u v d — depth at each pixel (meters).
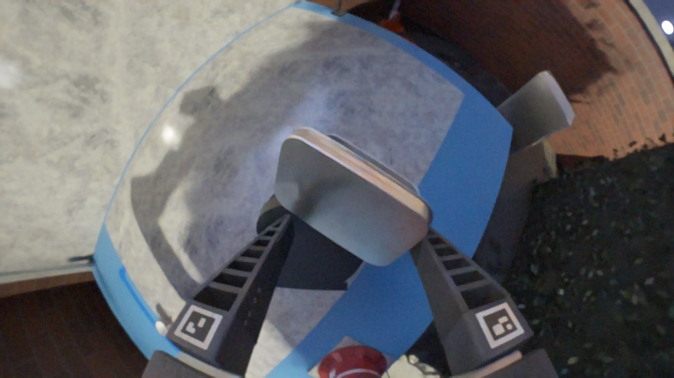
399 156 0.575
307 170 0.111
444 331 0.062
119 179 0.465
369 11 1.555
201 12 0.382
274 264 0.102
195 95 0.564
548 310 0.613
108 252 0.393
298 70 0.610
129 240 0.430
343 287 0.248
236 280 0.078
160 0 0.213
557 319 0.518
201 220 0.489
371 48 0.662
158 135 0.521
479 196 0.579
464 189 0.578
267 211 0.218
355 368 0.370
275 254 0.105
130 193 0.465
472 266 0.076
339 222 0.124
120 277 0.385
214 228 0.490
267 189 0.525
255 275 0.078
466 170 0.592
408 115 0.607
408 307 0.494
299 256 0.252
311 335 0.457
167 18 0.285
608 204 0.471
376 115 0.596
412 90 0.632
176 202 0.488
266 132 0.556
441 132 0.608
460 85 0.674
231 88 0.579
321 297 0.483
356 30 0.684
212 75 0.587
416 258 0.110
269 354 0.427
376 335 0.470
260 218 0.228
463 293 0.064
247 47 0.625
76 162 0.225
